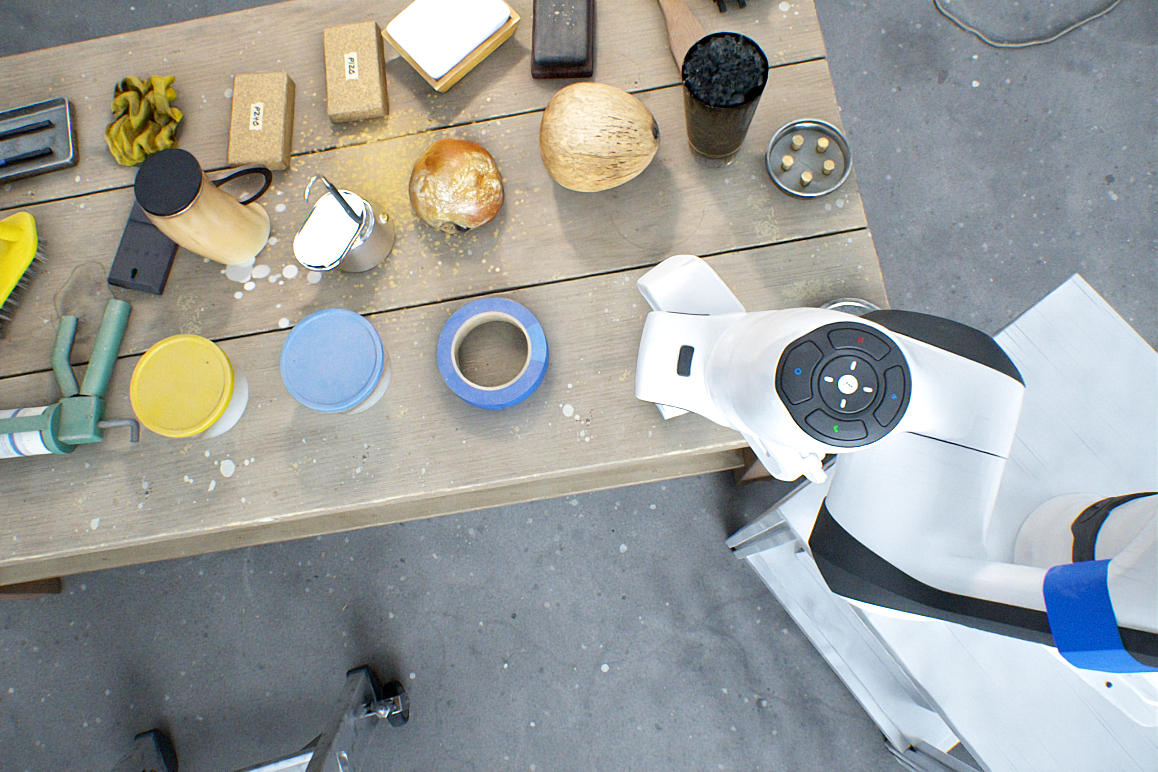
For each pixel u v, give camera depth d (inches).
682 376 25.86
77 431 38.26
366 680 64.86
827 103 40.06
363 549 69.85
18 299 41.61
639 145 37.04
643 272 39.09
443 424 38.38
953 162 72.51
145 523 38.62
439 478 37.87
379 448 38.41
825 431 20.30
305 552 70.22
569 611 67.34
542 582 68.01
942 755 53.18
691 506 68.25
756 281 38.53
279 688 68.04
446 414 38.47
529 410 38.17
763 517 43.49
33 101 43.97
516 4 42.67
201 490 38.72
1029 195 71.30
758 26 41.22
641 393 26.14
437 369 38.97
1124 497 32.27
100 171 42.72
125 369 40.34
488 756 65.54
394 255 40.35
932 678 36.50
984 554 22.23
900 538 21.72
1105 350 38.82
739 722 64.48
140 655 69.60
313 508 38.08
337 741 56.26
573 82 41.45
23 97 44.07
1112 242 69.83
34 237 40.77
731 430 37.18
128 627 70.18
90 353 40.65
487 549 68.96
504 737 65.74
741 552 61.58
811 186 39.10
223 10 82.35
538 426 37.98
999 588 19.51
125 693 69.04
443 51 41.34
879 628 37.12
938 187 72.16
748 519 67.64
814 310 21.64
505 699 66.33
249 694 68.15
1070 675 36.05
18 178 42.71
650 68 41.25
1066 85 73.10
